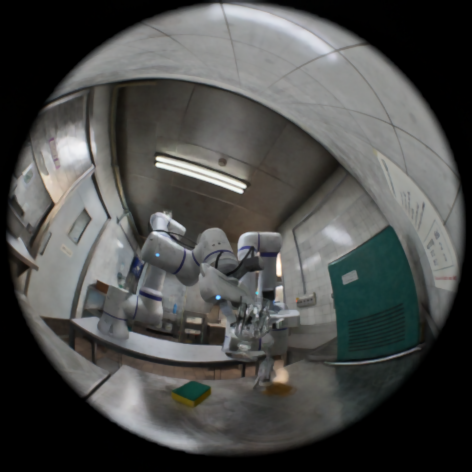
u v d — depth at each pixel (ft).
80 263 2.755
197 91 2.282
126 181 4.832
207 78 1.144
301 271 4.536
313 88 0.339
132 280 9.275
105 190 3.745
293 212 6.183
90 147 1.866
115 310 1.263
